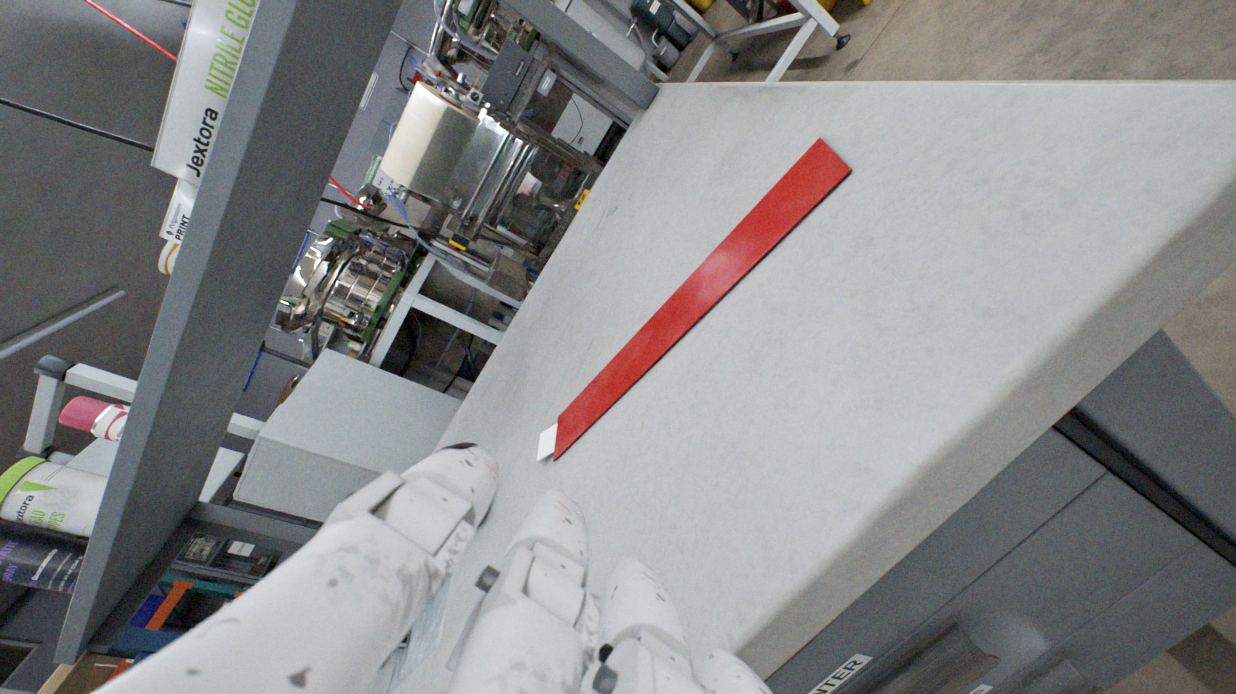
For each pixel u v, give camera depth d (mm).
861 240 214
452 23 2355
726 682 76
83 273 3253
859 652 290
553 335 576
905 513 156
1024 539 267
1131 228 129
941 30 1596
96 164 2890
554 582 64
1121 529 279
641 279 416
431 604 514
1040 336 137
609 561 269
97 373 1500
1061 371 138
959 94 203
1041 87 171
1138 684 656
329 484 1709
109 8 2455
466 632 57
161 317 471
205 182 425
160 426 542
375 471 1719
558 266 723
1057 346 134
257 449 1591
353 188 4860
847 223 226
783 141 312
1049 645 339
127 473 542
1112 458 275
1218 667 607
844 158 250
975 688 350
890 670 304
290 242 663
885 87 247
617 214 573
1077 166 149
